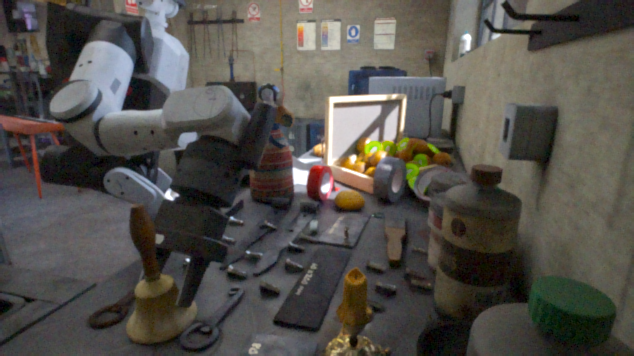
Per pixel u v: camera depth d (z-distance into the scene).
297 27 3.671
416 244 0.646
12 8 6.896
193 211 0.447
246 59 3.925
